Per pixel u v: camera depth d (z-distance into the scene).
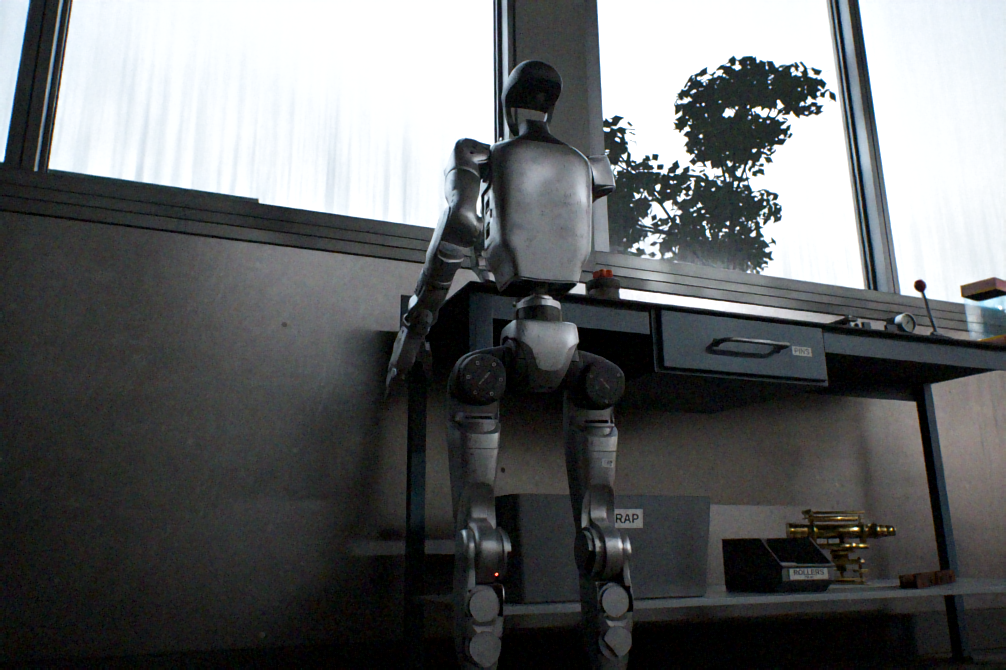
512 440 2.383
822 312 2.985
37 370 1.951
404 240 2.398
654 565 1.790
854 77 3.411
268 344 2.177
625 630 1.414
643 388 2.048
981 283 2.429
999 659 2.599
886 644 2.663
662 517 1.817
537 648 2.207
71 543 1.891
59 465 1.920
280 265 2.243
